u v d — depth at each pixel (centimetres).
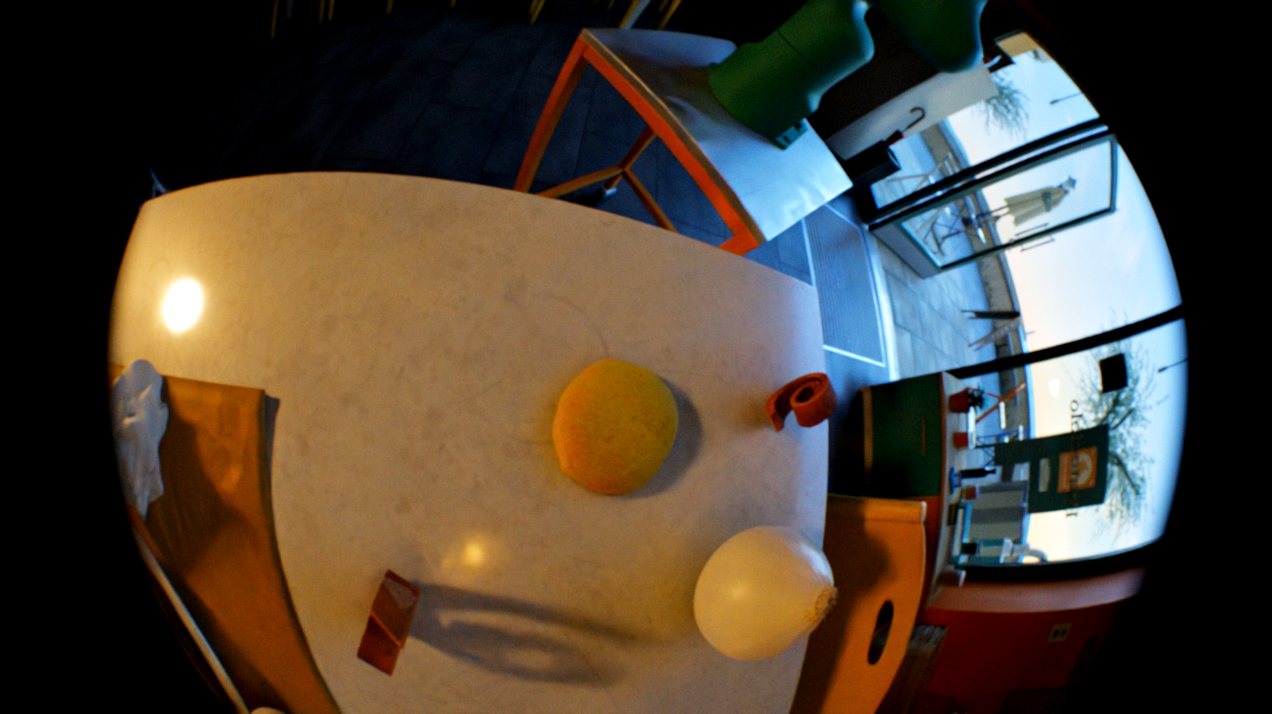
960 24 11.1
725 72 37.8
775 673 22.1
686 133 35.4
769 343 26.2
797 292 29.0
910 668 77.6
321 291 12.8
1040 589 60.2
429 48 83.8
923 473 121.6
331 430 12.5
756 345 25.5
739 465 23.1
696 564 20.4
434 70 85.2
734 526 22.2
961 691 61.1
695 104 37.4
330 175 13.0
